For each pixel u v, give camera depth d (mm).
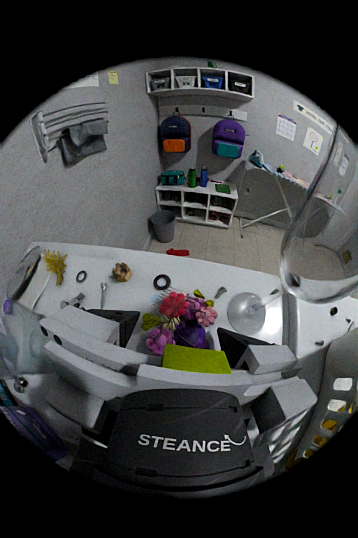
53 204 347
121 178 724
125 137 549
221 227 1593
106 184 617
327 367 96
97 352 50
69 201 424
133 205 989
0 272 175
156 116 687
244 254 1408
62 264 215
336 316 141
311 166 667
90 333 61
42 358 129
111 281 194
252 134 713
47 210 329
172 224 1297
